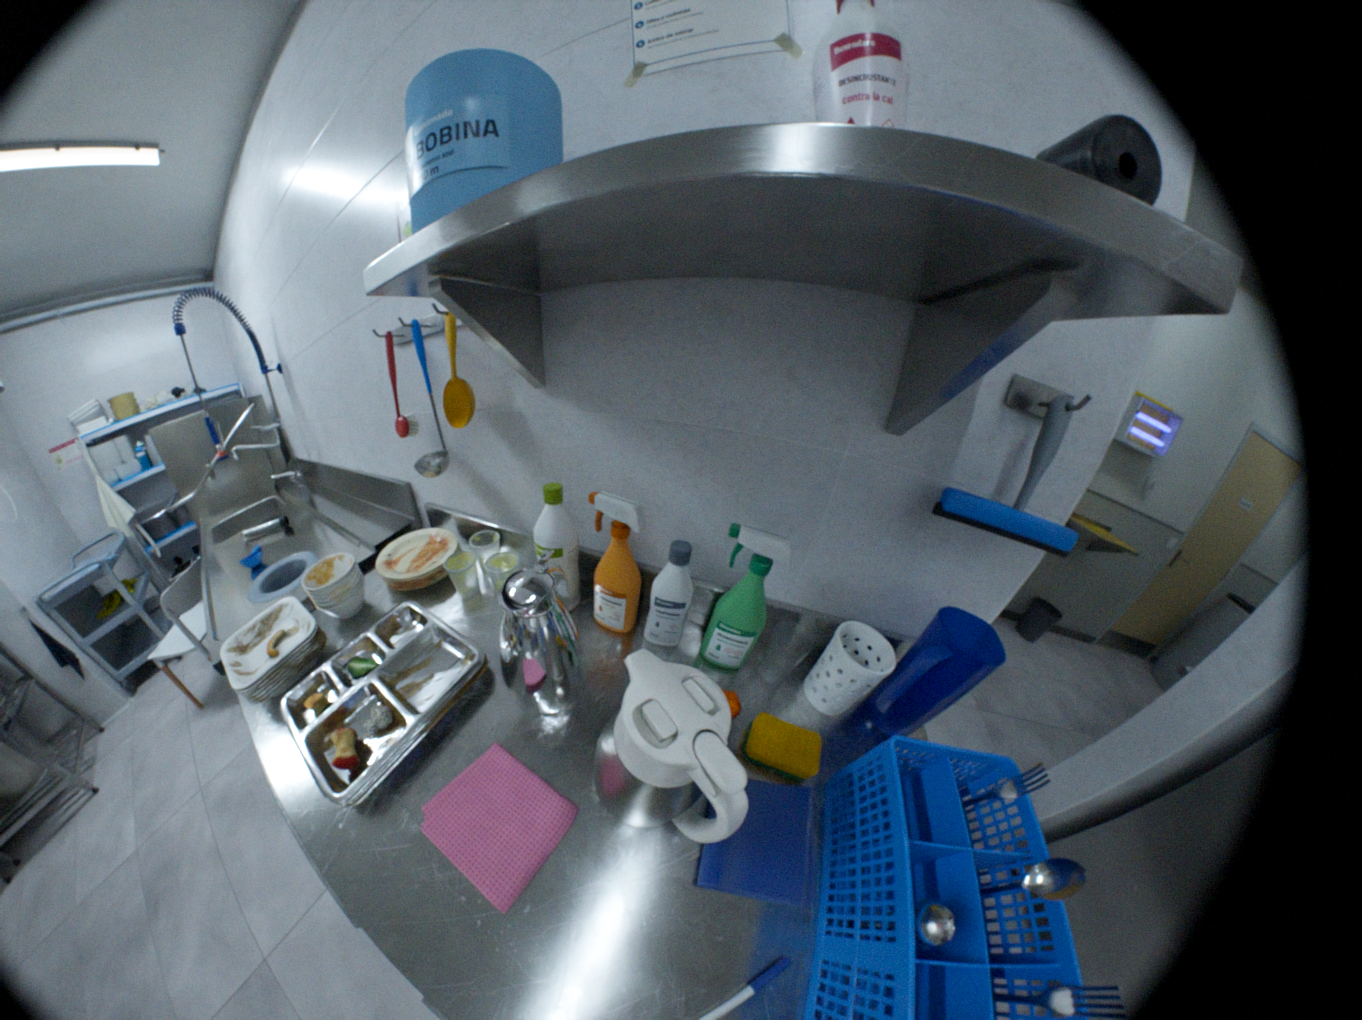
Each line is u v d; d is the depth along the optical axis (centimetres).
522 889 22.1
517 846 26.0
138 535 131.1
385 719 36.8
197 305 128.2
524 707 42.4
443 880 22.3
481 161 17.5
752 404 36.3
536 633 35.9
